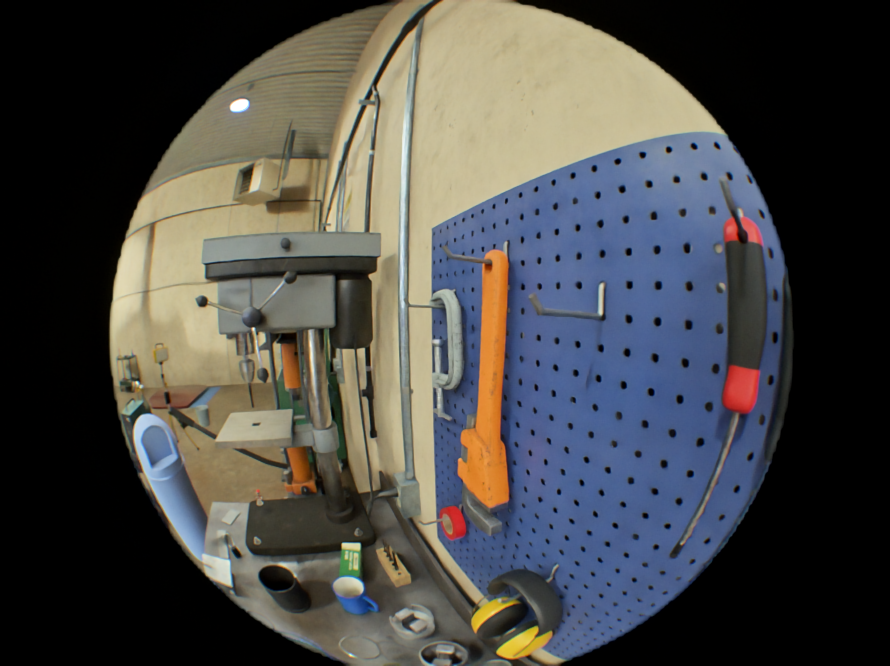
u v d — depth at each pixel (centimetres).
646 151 15.1
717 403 12.7
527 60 25.4
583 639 17.1
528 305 29.5
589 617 18.4
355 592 52.1
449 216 48.5
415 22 48.3
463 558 46.2
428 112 54.3
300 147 496.2
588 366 23.0
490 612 26.5
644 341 18.2
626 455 19.3
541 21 18.9
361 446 164.8
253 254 57.5
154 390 387.7
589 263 22.1
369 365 102.8
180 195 385.3
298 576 53.9
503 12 23.9
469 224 38.4
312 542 66.4
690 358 14.8
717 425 12.5
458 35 38.6
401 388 70.6
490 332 30.7
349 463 265.2
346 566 58.1
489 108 34.8
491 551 37.3
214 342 489.9
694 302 14.3
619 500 19.4
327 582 54.8
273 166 382.8
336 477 78.4
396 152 75.8
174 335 435.4
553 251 25.7
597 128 20.6
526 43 24.1
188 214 412.4
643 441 18.0
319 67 248.0
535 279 28.2
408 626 42.7
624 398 19.8
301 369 96.8
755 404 9.7
